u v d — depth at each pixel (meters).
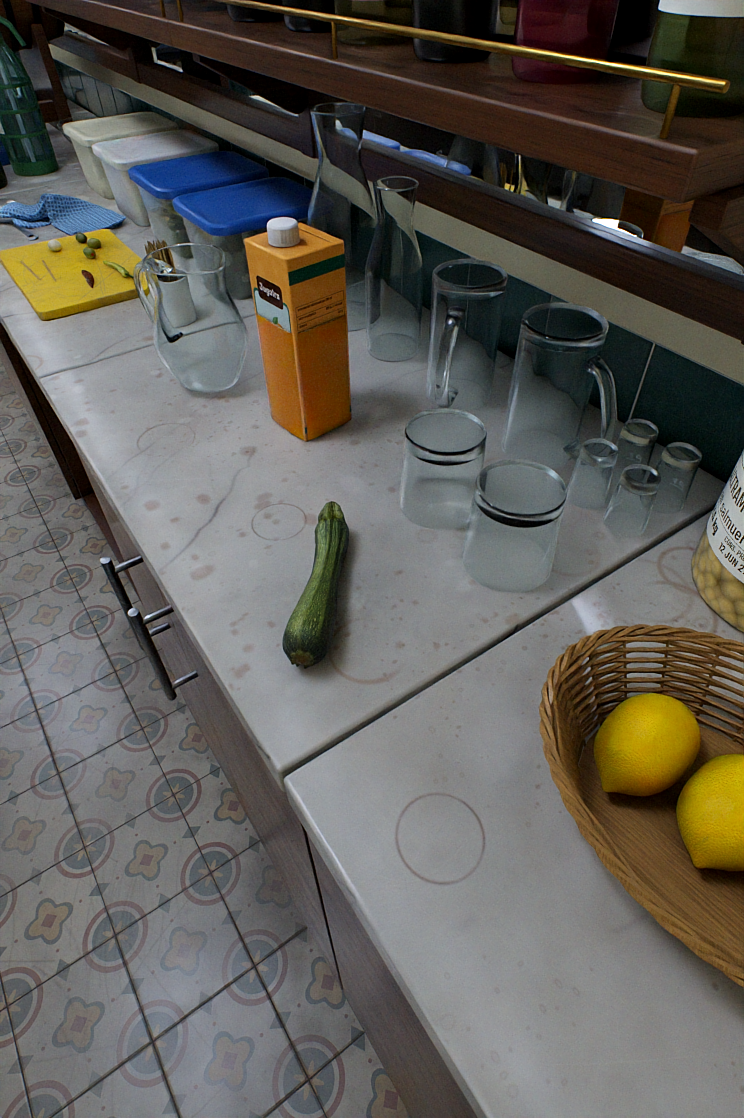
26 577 1.874
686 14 0.375
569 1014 0.347
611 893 0.389
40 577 1.873
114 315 0.956
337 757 0.454
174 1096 1.049
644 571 0.577
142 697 1.583
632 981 0.357
